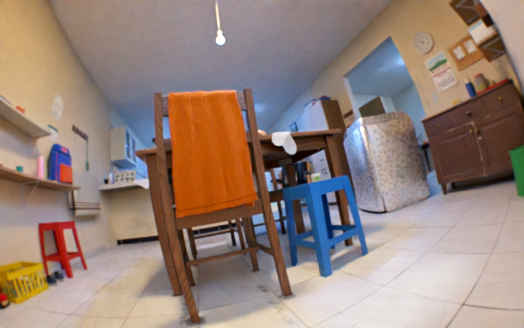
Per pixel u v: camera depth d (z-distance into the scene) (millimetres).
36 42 838
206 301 768
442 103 1721
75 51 1625
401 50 2066
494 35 535
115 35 1739
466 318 234
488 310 200
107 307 629
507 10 150
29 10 568
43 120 1162
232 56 2850
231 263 1329
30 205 892
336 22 2390
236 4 1893
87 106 2142
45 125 1199
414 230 1036
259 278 984
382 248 961
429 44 1651
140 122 4162
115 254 1877
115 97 2941
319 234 877
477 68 1199
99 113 2568
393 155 1803
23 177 731
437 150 1596
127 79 2621
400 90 5135
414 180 1736
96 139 2440
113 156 2981
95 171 2320
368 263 839
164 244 879
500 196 793
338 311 534
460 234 687
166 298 802
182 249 997
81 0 1056
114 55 2039
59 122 1456
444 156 1520
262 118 5719
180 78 3063
